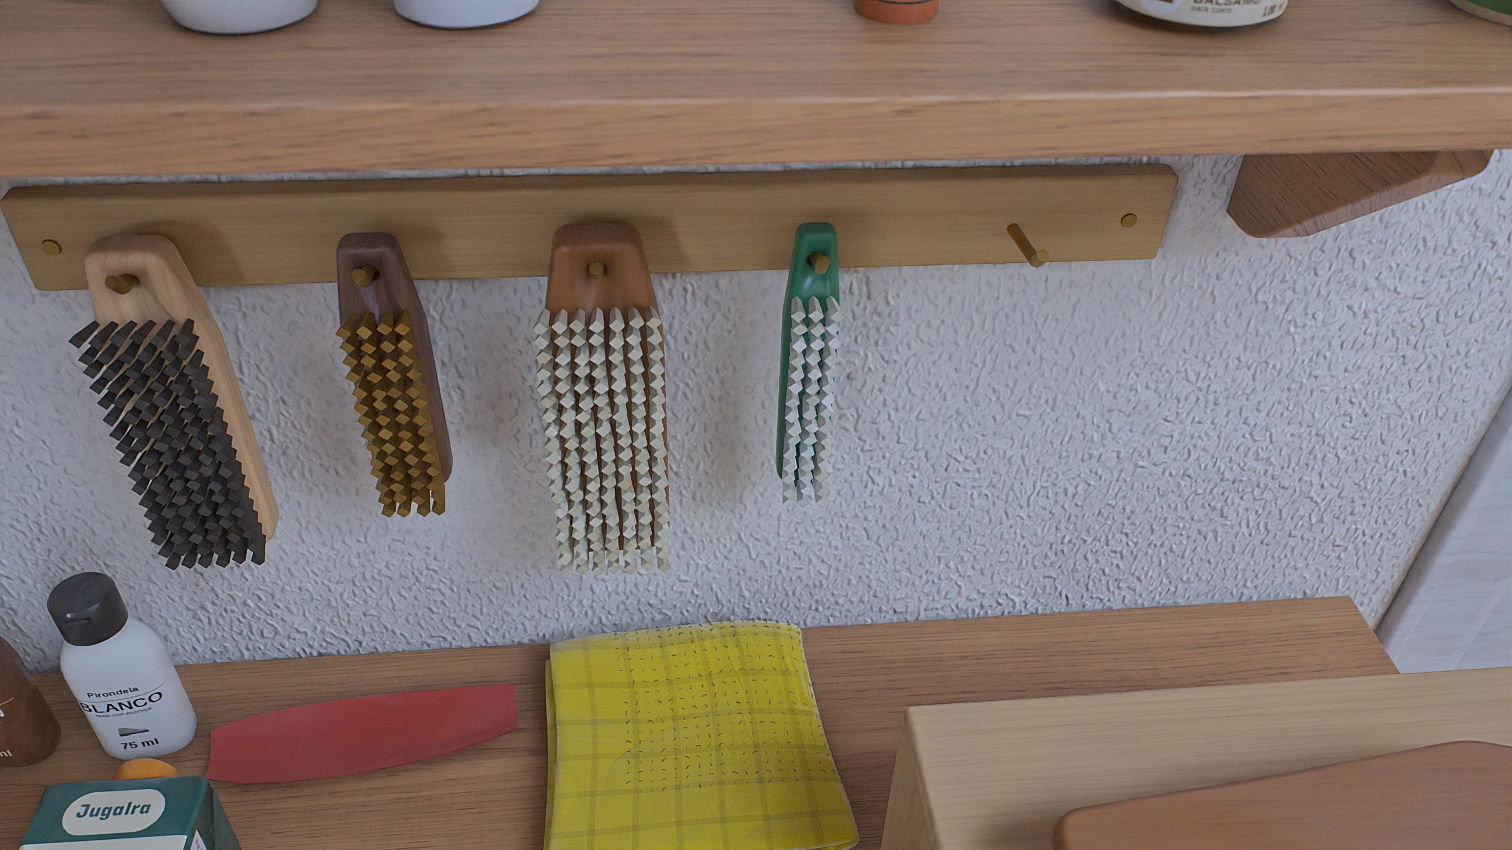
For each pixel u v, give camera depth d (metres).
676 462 0.627
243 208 0.490
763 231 0.523
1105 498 0.679
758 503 0.652
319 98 0.330
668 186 0.505
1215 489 0.683
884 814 0.608
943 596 0.720
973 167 0.528
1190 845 0.416
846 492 0.654
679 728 0.621
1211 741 0.496
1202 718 0.505
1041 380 0.616
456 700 0.645
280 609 0.667
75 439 0.576
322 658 0.675
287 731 0.629
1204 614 0.722
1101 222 0.538
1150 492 0.679
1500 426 0.664
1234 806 0.429
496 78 0.344
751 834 0.571
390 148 0.338
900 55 0.368
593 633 0.708
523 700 0.656
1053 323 0.593
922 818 0.481
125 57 0.348
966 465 0.650
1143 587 0.734
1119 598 0.738
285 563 0.644
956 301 0.578
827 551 0.683
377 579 0.660
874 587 0.708
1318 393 0.643
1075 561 0.711
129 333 0.478
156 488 0.523
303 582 0.655
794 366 0.527
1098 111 0.353
